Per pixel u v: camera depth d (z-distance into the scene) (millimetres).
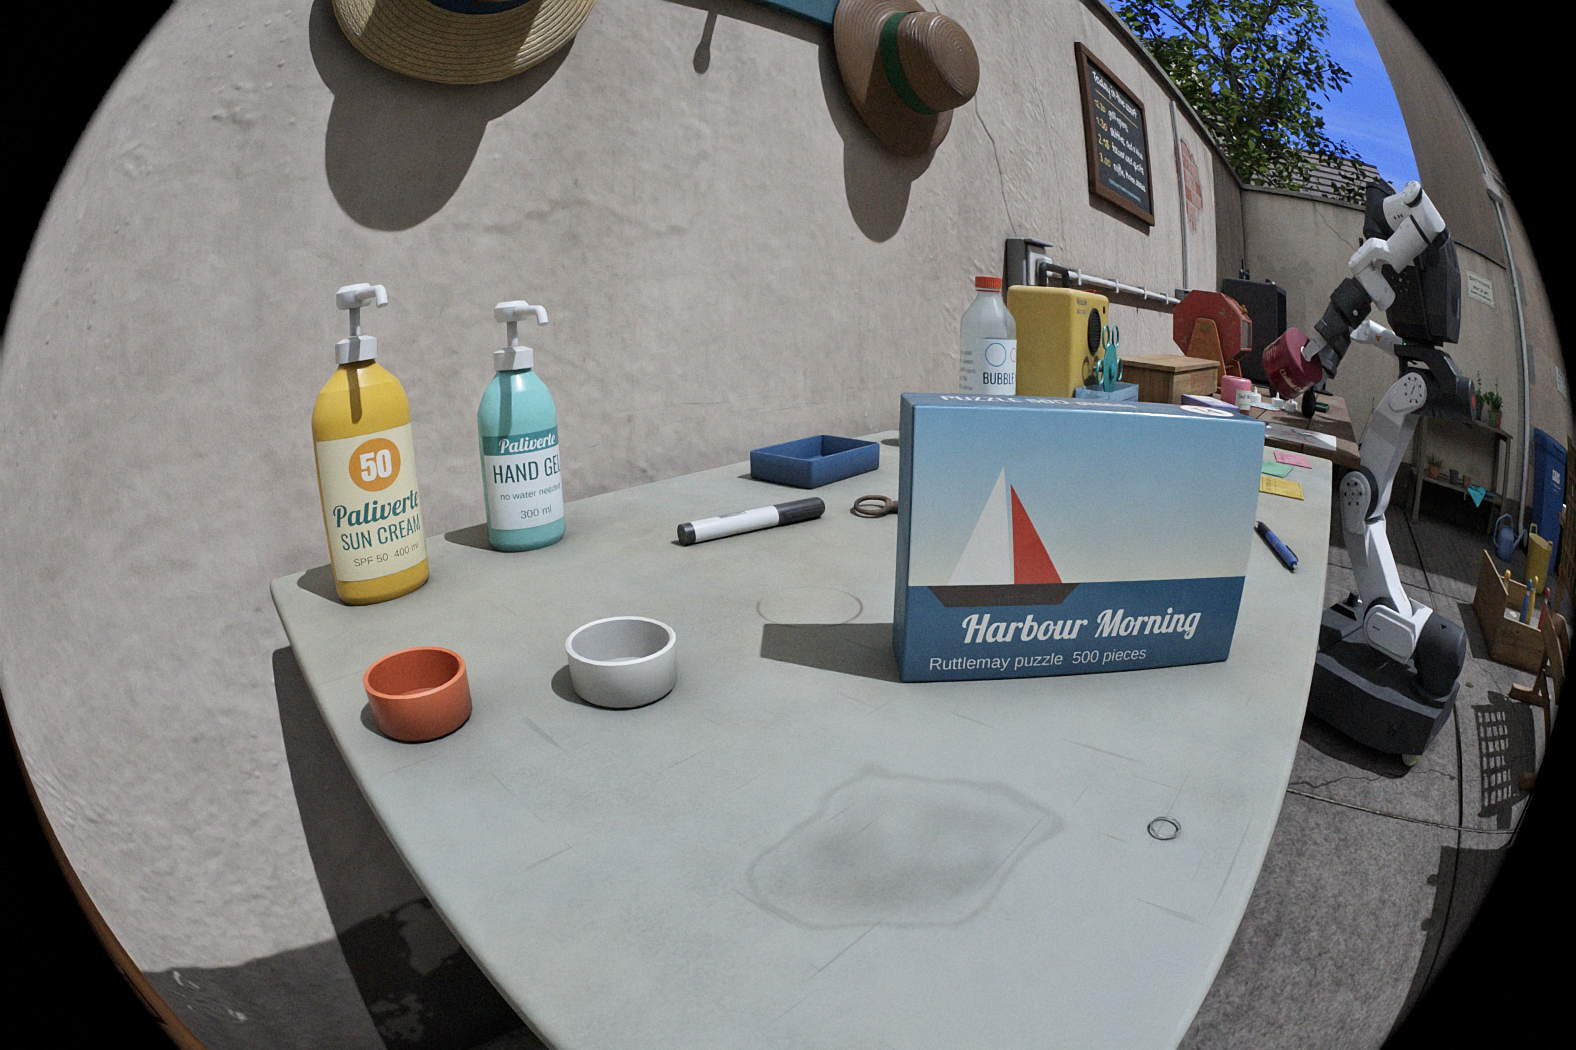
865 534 603
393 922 656
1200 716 309
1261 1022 632
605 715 338
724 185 823
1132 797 259
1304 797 1154
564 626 435
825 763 301
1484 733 1037
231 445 482
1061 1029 154
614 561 547
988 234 1282
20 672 256
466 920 199
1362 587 1379
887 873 233
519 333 681
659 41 700
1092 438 326
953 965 187
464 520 678
